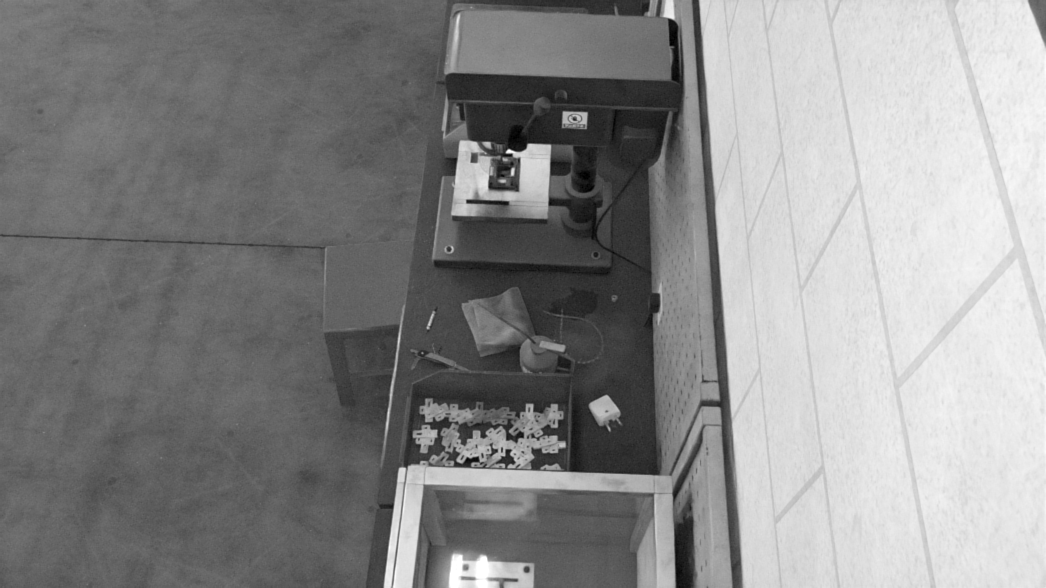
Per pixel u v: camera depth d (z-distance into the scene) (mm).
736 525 1227
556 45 1650
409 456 1877
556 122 1754
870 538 720
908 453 650
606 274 2128
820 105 905
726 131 1412
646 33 1671
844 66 833
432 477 1409
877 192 734
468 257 2102
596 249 2122
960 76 589
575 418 1934
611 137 1806
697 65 1743
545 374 1823
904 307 668
